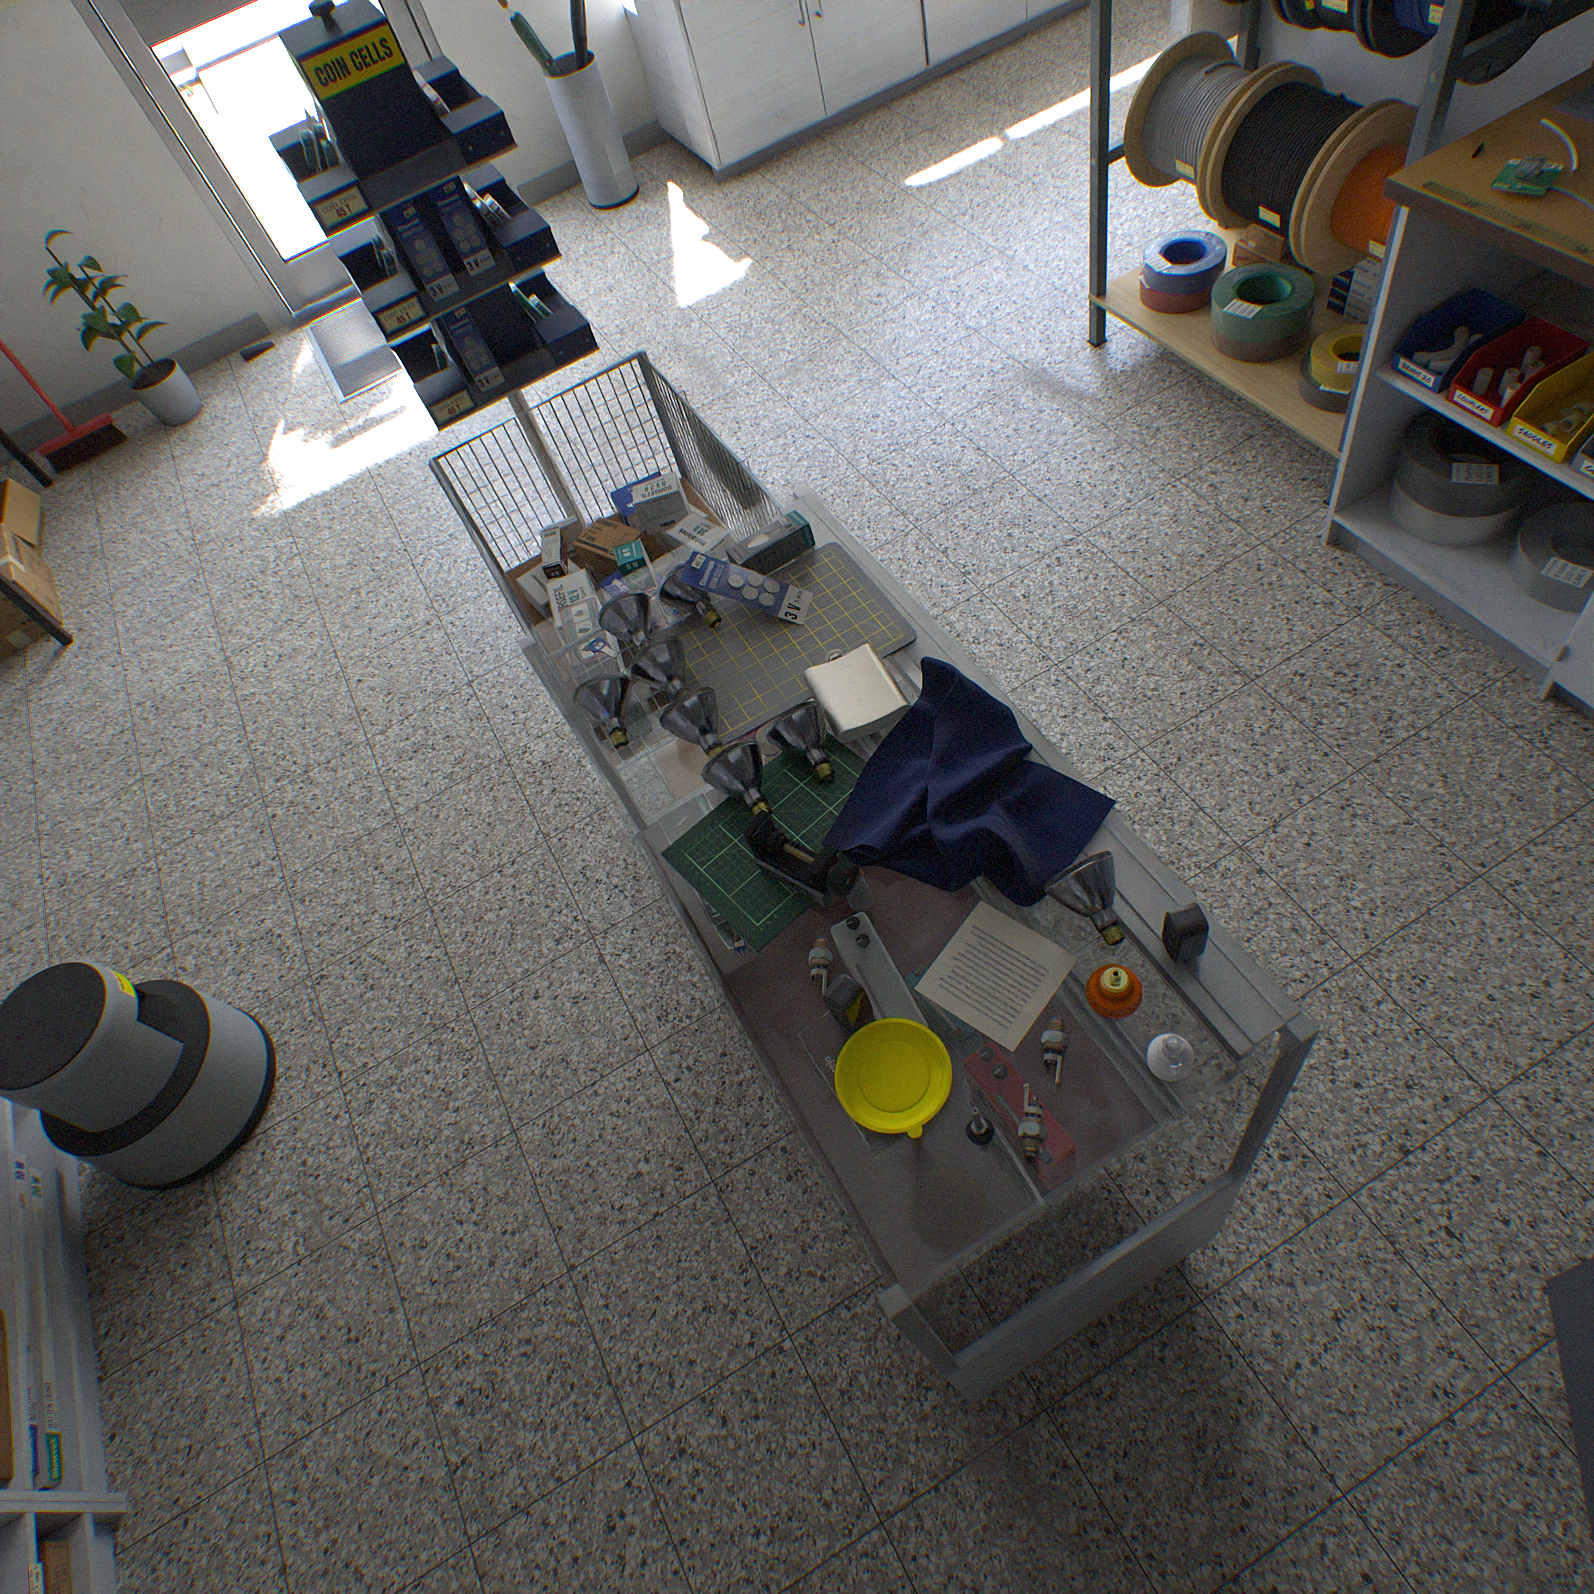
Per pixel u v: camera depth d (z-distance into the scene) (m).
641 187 4.197
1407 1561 1.461
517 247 2.049
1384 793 2.111
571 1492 1.714
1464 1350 1.580
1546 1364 1.551
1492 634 2.221
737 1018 2.124
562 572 2.094
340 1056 2.258
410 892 2.465
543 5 3.858
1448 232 1.942
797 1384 1.737
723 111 3.856
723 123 3.885
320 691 2.916
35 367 3.847
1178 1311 1.685
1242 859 2.095
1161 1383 1.636
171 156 3.631
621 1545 1.659
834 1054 1.442
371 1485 1.779
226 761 2.838
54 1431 1.823
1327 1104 1.812
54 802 2.887
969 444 2.941
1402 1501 1.498
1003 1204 1.395
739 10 3.655
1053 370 3.048
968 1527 1.583
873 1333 1.757
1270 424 2.752
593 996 2.217
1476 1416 1.534
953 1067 1.511
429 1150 2.098
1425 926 1.947
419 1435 1.808
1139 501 2.691
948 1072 0.990
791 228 3.785
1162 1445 1.591
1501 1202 1.678
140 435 3.912
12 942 2.631
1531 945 1.889
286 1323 1.961
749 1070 2.058
